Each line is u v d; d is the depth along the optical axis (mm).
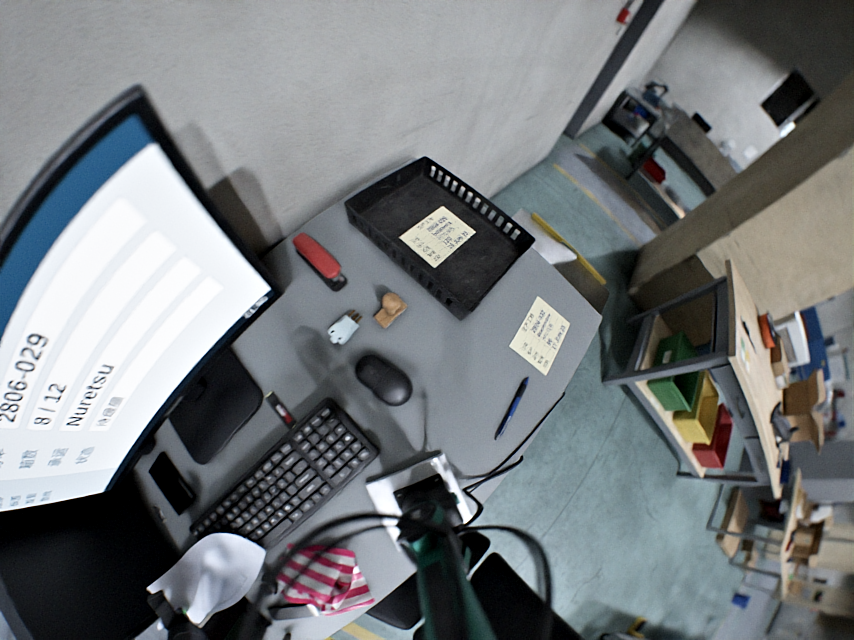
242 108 229
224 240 200
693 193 2898
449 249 541
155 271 148
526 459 1131
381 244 494
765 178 486
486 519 1011
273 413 393
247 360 412
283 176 391
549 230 1585
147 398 208
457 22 314
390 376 410
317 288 476
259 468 338
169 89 128
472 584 503
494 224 569
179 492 291
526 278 556
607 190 1991
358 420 415
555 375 495
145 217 113
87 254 80
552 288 560
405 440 417
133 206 99
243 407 375
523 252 536
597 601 851
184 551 255
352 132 430
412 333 477
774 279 581
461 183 544
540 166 1872
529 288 549
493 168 1214
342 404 419
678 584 861
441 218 565
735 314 576
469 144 826
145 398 205
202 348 266
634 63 1407
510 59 518
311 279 479
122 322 137
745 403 548
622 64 1214
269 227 458
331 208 538
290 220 495
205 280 210
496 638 299
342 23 210
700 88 1950
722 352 603
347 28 223
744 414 558
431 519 239
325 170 463
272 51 188
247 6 110
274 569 78
